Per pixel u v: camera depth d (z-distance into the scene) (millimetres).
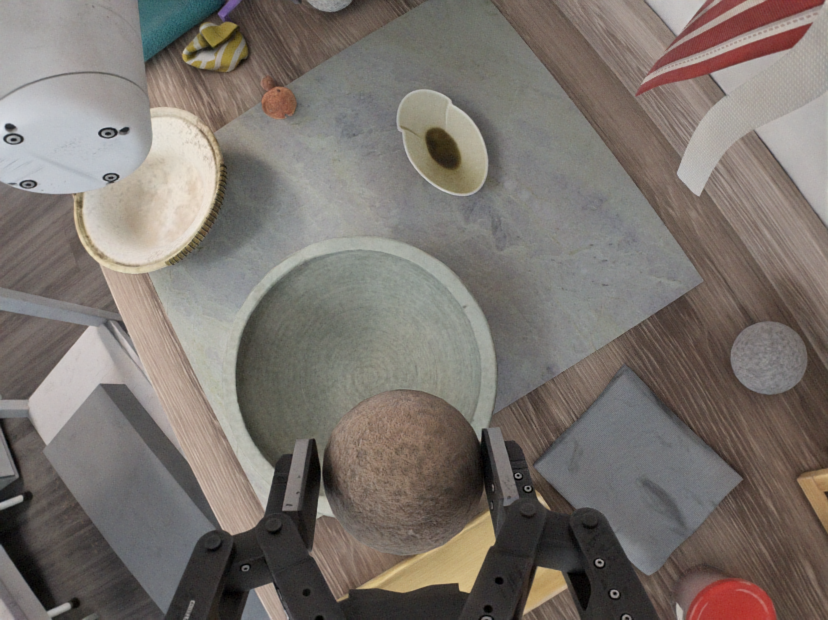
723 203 494
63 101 234
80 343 1333
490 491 188
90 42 248
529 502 166
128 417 1187
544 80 541
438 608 136
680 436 471
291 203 557
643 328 495
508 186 529
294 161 564
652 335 493
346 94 568
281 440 471
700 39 270
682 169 268
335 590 496
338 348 517
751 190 442
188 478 1188
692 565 458
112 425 1179
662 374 487
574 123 530
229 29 581
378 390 507
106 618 1437
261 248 554
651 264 500
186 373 548
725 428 472
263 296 465
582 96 536
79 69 240
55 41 236
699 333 488
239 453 525
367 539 190
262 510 516
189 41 611
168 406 545
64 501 1507
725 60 237
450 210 533
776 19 200
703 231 501
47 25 236
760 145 417
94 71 246
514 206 526
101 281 1596
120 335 1334
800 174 398
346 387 512
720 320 487
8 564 563
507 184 530
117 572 1453
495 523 179
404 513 181
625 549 458
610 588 137
